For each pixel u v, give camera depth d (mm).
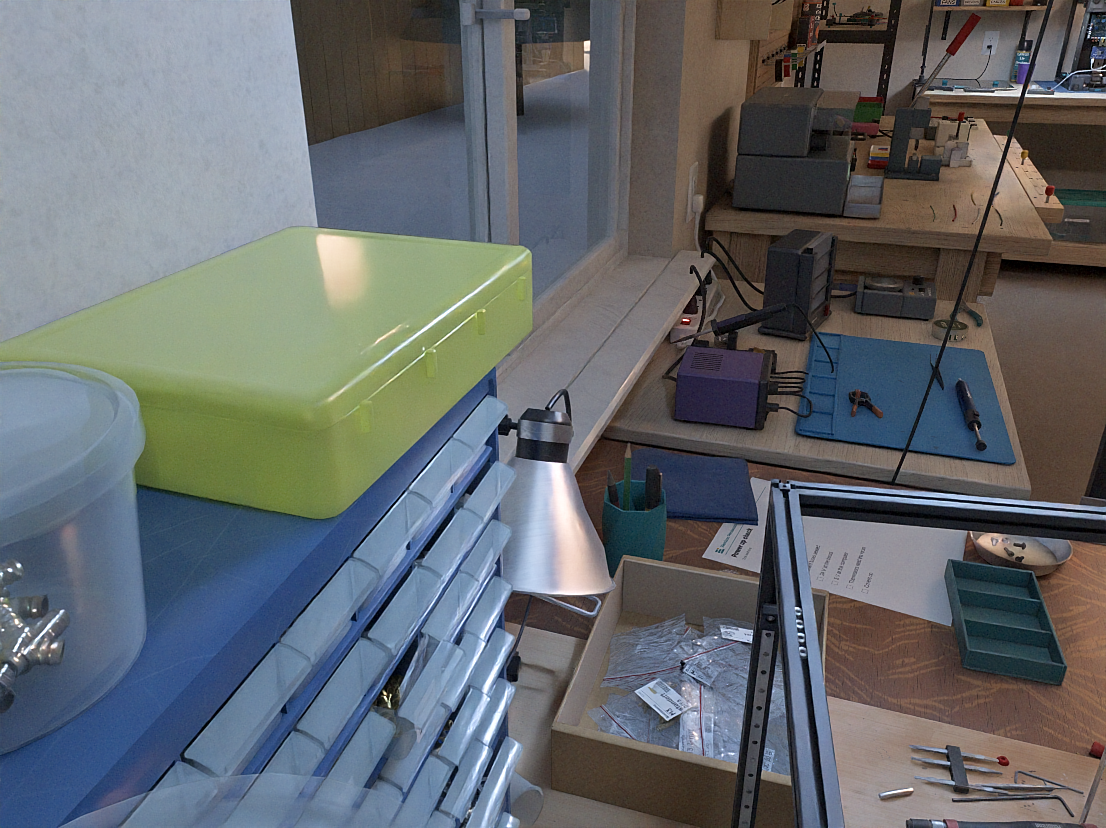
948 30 4766
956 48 2250
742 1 1840
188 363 361
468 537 461
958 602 956
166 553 329
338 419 336
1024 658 879
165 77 465
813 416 1371
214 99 501
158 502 362
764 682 569
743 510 1154
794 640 398
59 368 358
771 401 1439
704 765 689
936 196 2153
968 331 1722
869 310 1799
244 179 534
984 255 1887
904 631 953
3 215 390
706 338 1694
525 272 506
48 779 235
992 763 778
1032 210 2017
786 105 1899
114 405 355
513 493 681
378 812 432
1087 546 1095
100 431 364
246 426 337
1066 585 1025
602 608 861
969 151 2708
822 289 1708
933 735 807
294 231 548
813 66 4267
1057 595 1009
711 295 1820
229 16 504
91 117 426
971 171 2428
